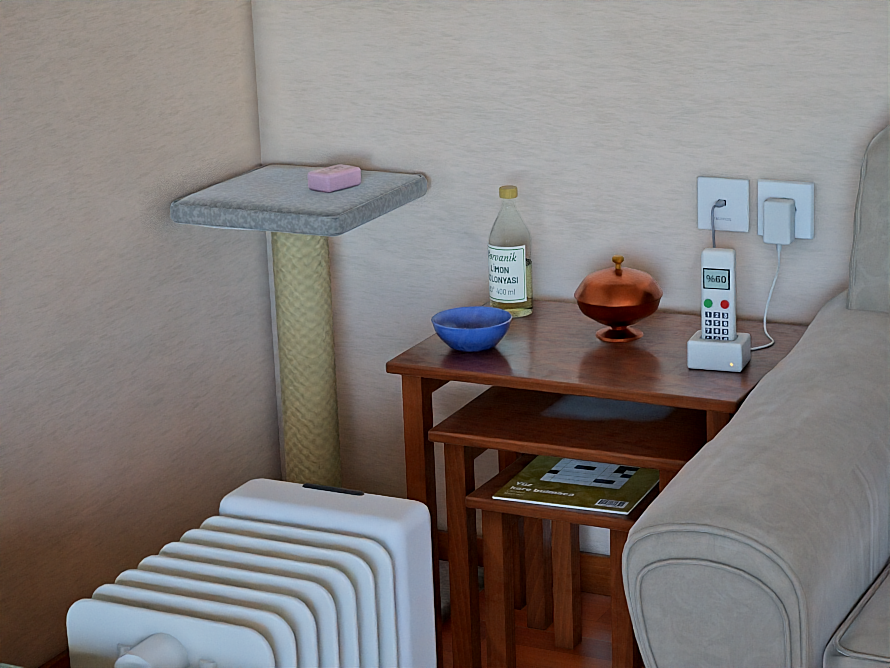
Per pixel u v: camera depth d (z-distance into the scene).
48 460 3.275
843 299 3.087
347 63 3.606
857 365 2.860
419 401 3.206
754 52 3.283
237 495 2.406
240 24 3.634
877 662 2.433
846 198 3.280
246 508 2.389
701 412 3.199
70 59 3.229
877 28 3.188
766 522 2.474
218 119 3.602
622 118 3.410
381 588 2.297
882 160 3.016
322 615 2.190
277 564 2.249
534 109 3.474
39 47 3.161
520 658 3.426
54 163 3.219
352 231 3.690
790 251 3.343
